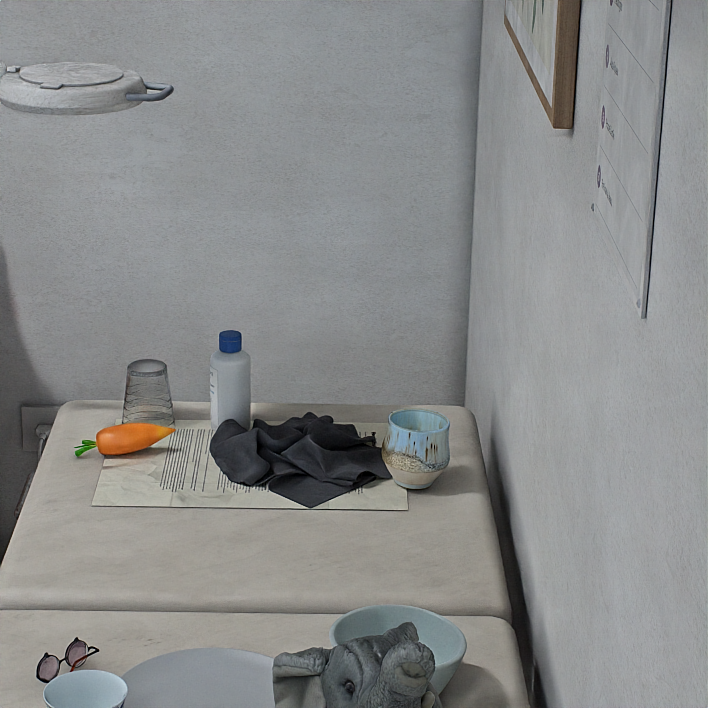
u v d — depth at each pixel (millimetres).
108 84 2292
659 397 1414
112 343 3324
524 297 2381
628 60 1553
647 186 1451
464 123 3184
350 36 3129
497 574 2272
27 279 3280
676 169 1359
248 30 3124
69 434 2645
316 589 2217
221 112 3174
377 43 3134
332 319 3311
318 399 3366
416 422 2519
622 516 1579
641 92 1486
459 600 2207
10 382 3350
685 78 1331
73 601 2197
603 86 1691
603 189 1681
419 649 1558
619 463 1599
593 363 1763
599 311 1729
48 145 3193
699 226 1273
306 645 2090
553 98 1929
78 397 3361
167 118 3177
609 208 1644
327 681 1664
